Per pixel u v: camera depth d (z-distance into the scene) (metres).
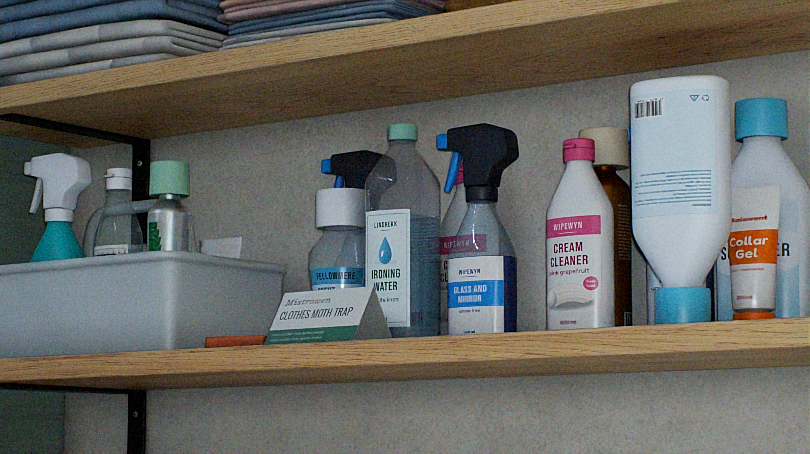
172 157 2.738
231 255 2.538
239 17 2.368
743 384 2.196
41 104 2.507
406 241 2.295
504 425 2.376
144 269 2.402
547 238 2.211
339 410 2.524
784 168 2.112
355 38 2.204
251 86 2.392
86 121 2.624
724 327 1.902
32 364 2.454
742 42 2.151
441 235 2.373
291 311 2.272
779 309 2.088
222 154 2.685
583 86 2.357
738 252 2.066
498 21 2.092
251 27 2.366
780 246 2.095
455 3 2.182
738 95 2.235
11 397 2.733
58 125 2.627
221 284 2.448
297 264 2.588
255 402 2.607
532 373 2.297
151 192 2.450
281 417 2.579
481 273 2.241
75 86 2.458
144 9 2.450
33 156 2.797
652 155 2.021
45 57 2.527
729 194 2.010
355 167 2.460
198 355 2.294
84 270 2.461
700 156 1.998
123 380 2.463
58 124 2.626
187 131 2.698
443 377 2.386
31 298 2.514
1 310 2.546
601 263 2.167
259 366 2.239
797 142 2.187
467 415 2.408
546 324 2.355
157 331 2.386
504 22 2.087
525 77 2.337
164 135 2.729
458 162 2.302
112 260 2.429
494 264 2.238
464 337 2.078
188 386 2.614
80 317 2.462
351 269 2.347
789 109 2.196
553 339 2.013
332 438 2.526
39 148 2.808
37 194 2.594
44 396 2.781
